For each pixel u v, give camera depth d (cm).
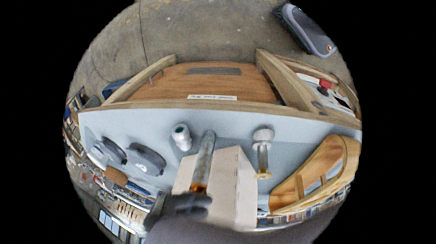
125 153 30.8
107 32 54.0
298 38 45.8
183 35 68.8
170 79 50.3
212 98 36.3
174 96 38.7
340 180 9.8
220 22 59.7
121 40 66.8
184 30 65.9
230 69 53.5
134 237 321.4
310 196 15.5
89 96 118.9
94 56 71.8
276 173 25.4
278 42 61.7
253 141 18.6
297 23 32.5
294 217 354.6
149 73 54.8
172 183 41.0
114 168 48.8
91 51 64.3
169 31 66.3
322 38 30.7
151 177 41.6
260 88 40.6
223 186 15.9
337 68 53.1
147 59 83.7
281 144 18.2
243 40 67.1
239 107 15.8
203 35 68.2
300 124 14.7
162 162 27.4
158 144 23.4
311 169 20.9
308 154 19.1
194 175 13.5
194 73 52.5
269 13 46.7
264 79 46.8
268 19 50.8
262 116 15.0
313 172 21.9
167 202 5.4
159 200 5.9
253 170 24.0
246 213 15.2
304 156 19.6
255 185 22.9
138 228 351.5
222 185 16.1
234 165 17.4
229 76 48.6
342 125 12.6
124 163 32.6
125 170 45.5
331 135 13.4
